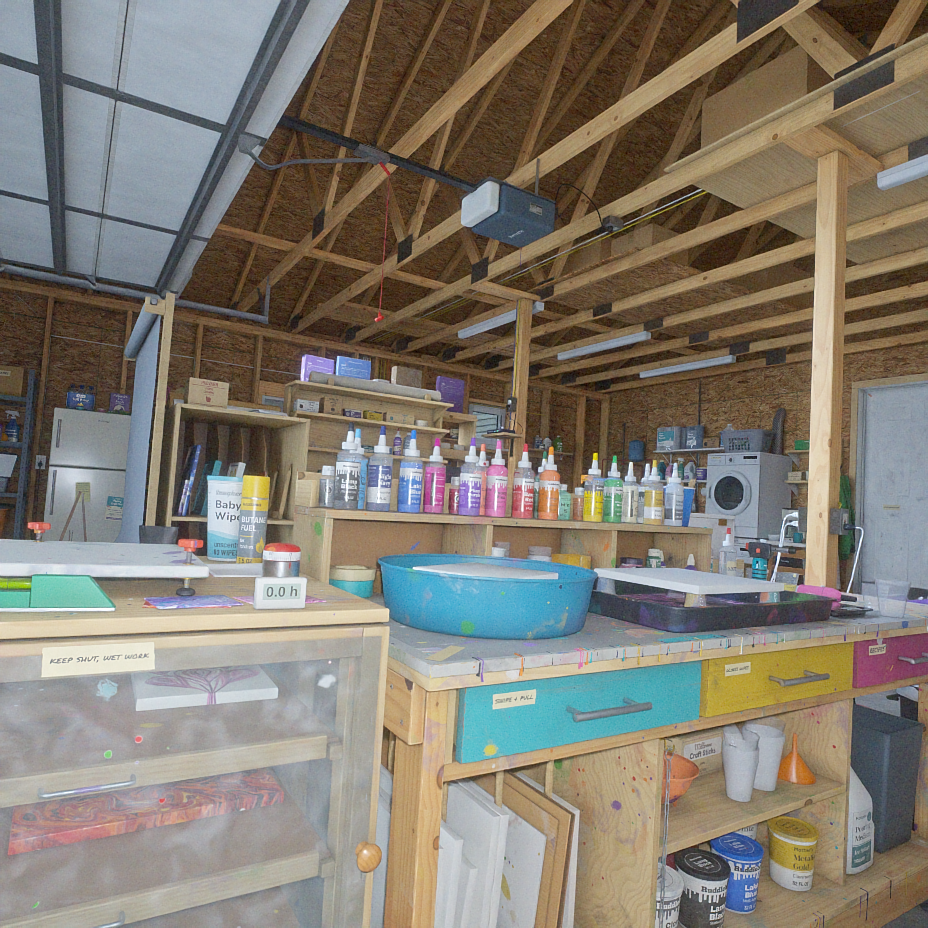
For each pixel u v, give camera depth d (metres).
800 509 2.765
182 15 1.863
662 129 5.406
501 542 1.797
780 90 2.843
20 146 2.647
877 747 1.729
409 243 4.288
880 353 5.892
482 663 0.902
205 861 0.824
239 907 0.972
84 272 4.240
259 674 1.084
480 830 1.201
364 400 4.270
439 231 3.933
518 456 4.918
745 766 1.646
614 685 1.090
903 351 5.726
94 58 2.071
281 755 0.822
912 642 1.646
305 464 3.354
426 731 0.911
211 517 1.317
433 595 1.054
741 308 4.892
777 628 1.324
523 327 4.961
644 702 1.127
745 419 7.040
